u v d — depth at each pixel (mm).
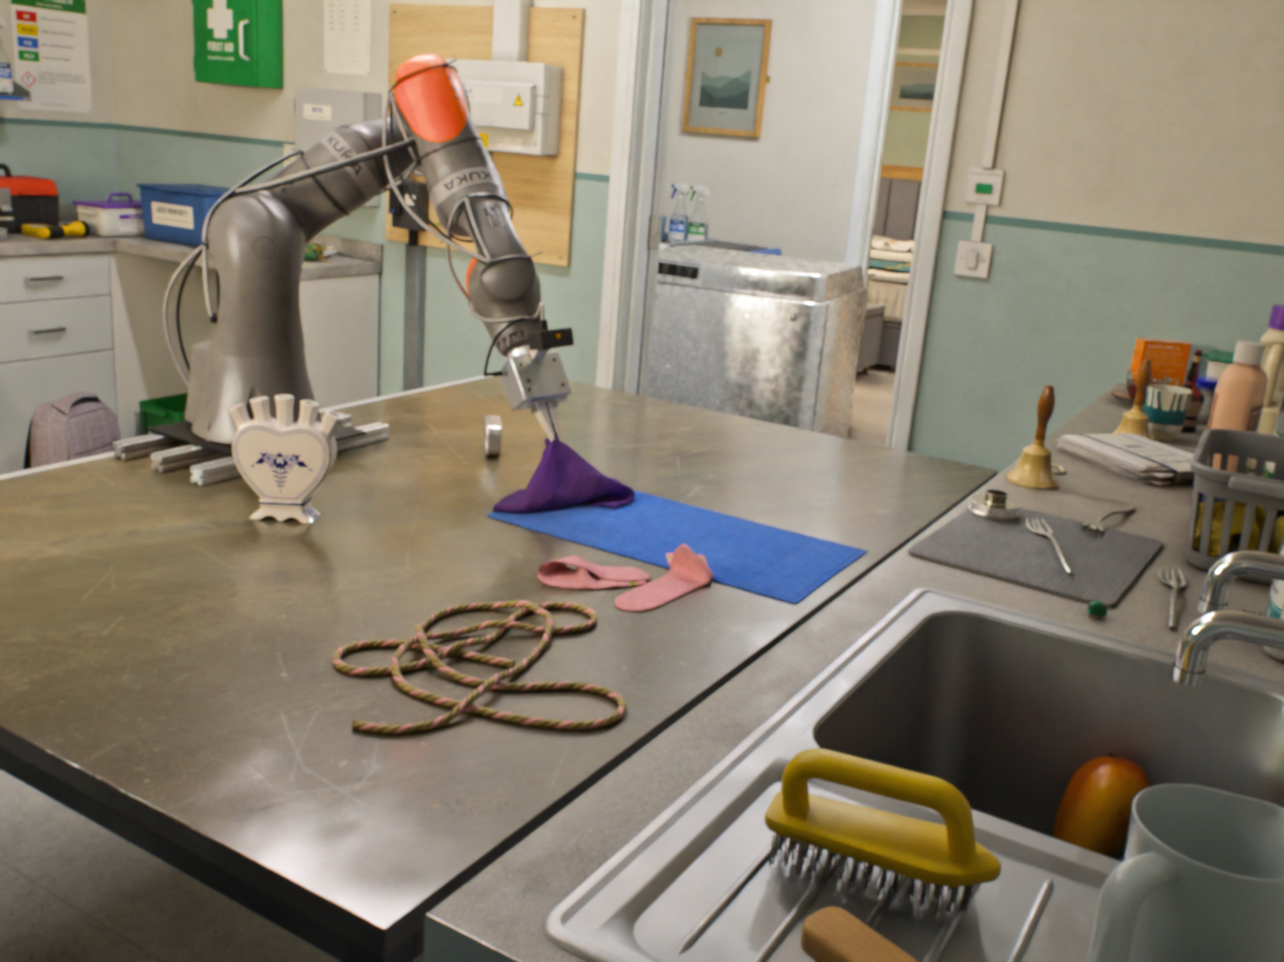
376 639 1482
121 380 4119
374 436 2357
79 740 1198
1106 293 2798
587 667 1453
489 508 2017
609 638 1541
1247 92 2565
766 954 739
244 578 1637
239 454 1845
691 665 1482
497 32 3457
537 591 1676
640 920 764
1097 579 1445
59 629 1438
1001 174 2858
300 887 1006
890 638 1224
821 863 841
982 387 2997
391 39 3723
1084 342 2846
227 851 1051
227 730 1240
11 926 2002
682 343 4166
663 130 3496
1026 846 872
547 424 2073
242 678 1354
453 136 2106
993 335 2956
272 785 1147
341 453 2267
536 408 2070
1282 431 1865
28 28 4156
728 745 986
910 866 783
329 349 3833
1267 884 642
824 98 5063
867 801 924
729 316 4068
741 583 1763
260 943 2010
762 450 2544
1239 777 1198
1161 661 1223
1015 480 1861
